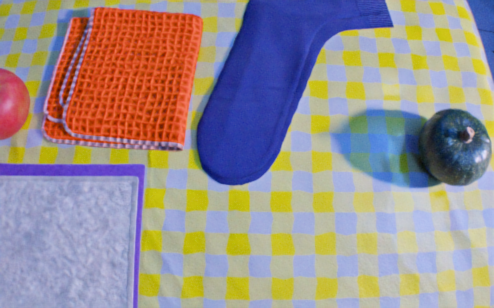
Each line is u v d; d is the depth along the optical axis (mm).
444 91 383
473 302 307
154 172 354
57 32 413
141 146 360
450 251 327
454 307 308
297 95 380
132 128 360
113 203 340
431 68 392
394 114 374
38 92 386
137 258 324
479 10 1571
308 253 330
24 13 423
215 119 367
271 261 328
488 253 321
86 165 355
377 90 384
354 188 349
